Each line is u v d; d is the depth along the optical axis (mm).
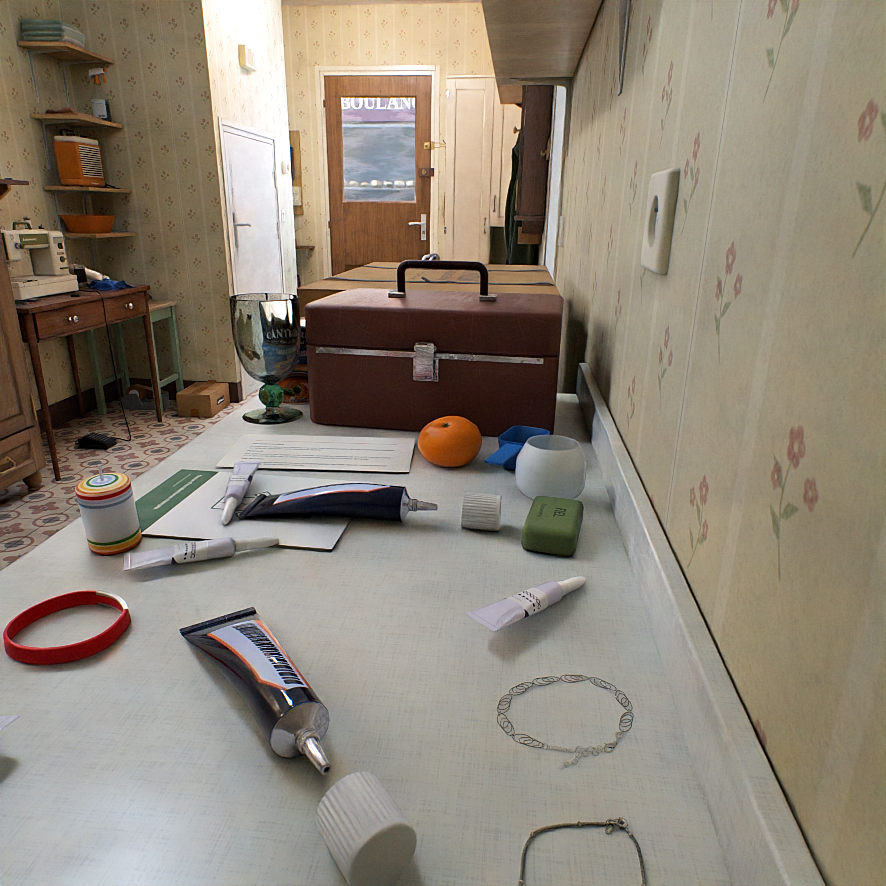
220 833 309
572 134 1673
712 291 411
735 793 287
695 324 445
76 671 414
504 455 688
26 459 2776
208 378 4209
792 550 279
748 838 271
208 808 321
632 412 654
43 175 3542
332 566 538
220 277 3994
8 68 3284
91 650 426
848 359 241
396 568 536
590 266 1098
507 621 442
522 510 643
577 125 1530
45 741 361
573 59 1546
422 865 295
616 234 825
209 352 4153
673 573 435
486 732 369
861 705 223
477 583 516
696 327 442
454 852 301
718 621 368
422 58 5091
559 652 437
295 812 319
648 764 350
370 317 827
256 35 4255
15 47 3324
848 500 236
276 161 4666
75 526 600
